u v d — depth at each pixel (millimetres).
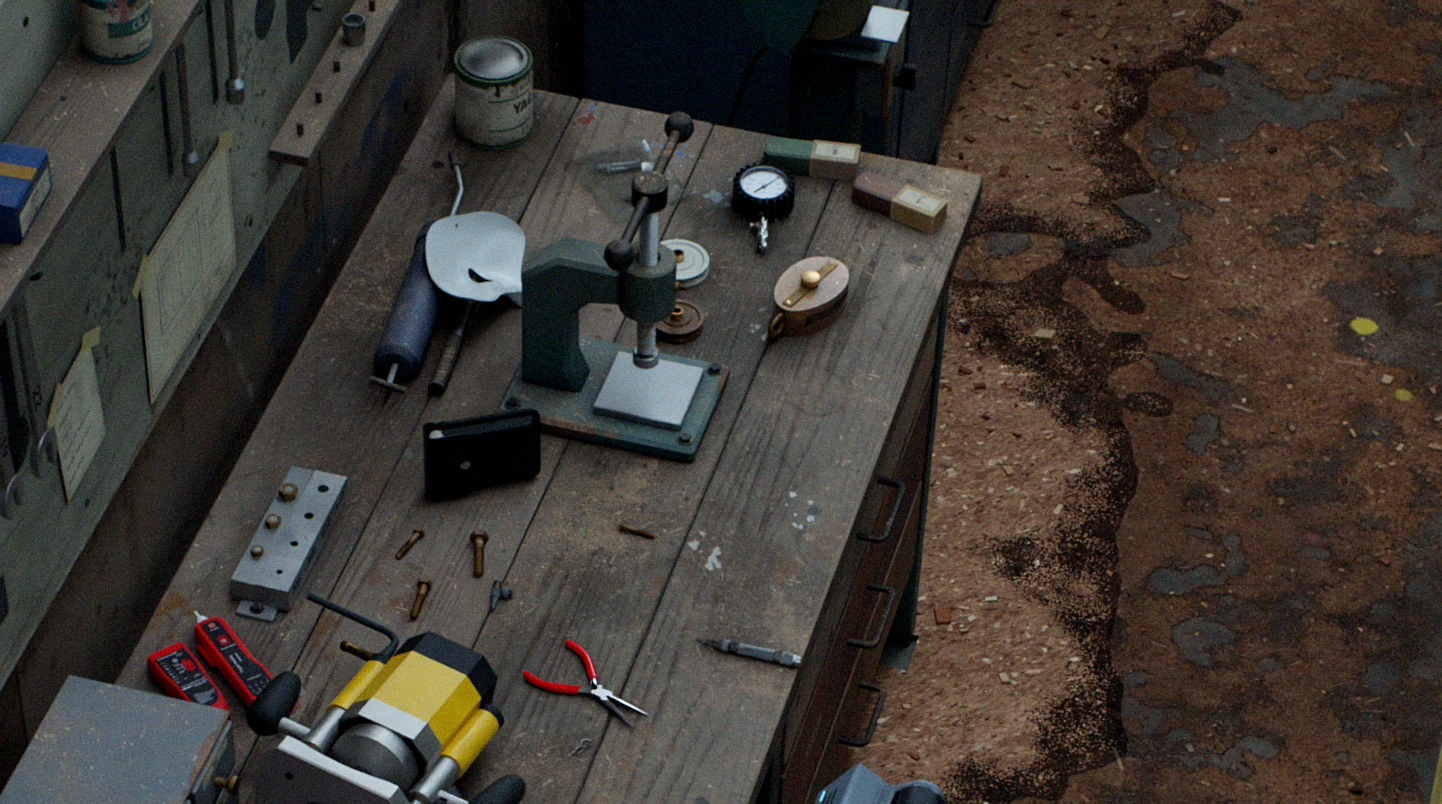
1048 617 5637
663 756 4241
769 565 4458
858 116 5409
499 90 4912
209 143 4252
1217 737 5483
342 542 4464
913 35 5763
